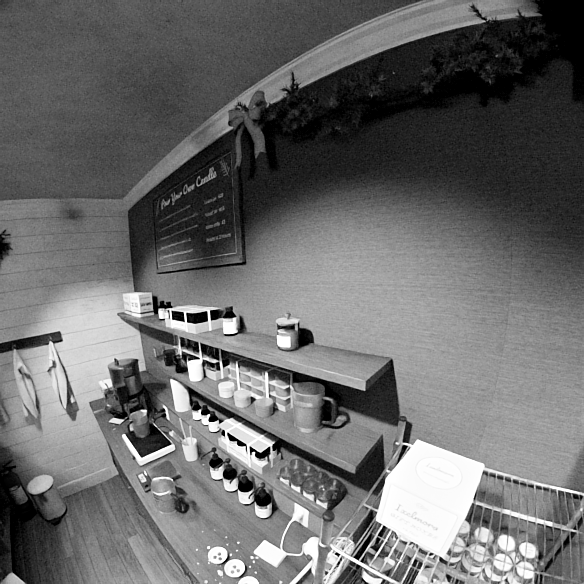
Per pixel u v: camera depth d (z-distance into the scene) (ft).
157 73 2.168
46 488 5.265
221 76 2.388
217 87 2.598
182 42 1.758
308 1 1.313
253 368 3.547
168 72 2.187
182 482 3.986
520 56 0.786
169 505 3.258
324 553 1.363
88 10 1.080
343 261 2.586
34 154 3.156
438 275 1.939
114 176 4.977
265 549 2.697
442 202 1.774
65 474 6.372
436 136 1.641
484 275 1.661
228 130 3.348
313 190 2.649
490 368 1.725
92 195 5.861
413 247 2.047
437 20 1.145
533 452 1.462
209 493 3.751
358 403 2.754
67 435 6.441
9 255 4.989
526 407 1.515
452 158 1.610
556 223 1.167
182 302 5.298
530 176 1.218
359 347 2.638
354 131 2.142
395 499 1.348
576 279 1.133
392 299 2.288
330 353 2.651
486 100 1.247
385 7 1.250
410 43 1.452
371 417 2.656
